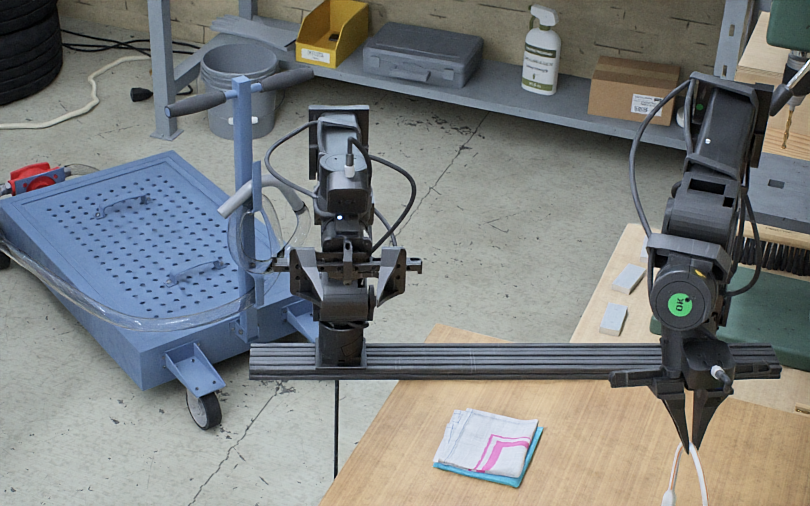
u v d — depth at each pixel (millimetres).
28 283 3631
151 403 3225
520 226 3958
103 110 4493
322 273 1786
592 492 1689
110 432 3132
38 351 3382
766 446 1774
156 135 4345
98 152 4251
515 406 1827
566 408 1826
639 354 1900
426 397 1837
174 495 2964
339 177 1560
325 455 3089
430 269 3751
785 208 2074
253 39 4571
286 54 4478
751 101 1558
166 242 3679
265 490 2986
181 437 3126
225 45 4386
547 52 4203
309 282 1577
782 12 1949
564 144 4395
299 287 1580
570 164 4283
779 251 2390
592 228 3961
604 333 2231
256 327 3200
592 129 4146
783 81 2040
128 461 3051
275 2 4763
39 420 3160
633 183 1472
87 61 4806
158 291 3304
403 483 1692
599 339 2218
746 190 1642
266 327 3293
